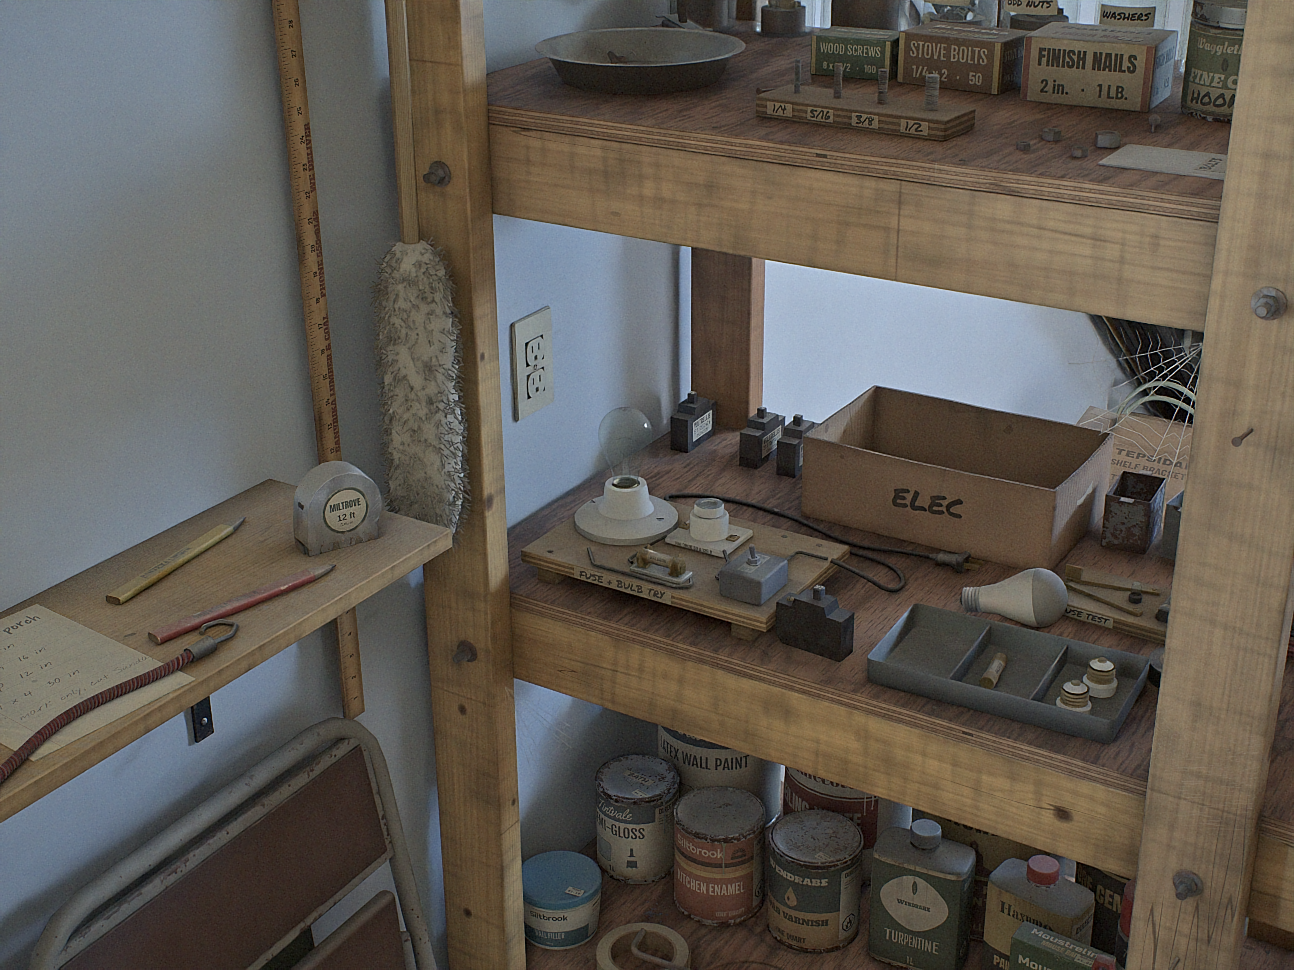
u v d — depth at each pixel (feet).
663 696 5.984
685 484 7.021
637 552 6.182
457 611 6.192
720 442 7.412
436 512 5.750
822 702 5.630
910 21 8.785
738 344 7.398
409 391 5.568
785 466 7.069
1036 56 5.393
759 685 5.743
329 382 5.573
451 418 5.673
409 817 6.592
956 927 6.737
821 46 5.815
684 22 6.302
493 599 6.111
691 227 5.263
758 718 5.794
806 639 5.773
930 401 6.979
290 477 5.619
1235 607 4.631
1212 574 4.632
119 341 4.895
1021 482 6.888
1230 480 4.516
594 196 5.412
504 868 6.556
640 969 6.926
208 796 5.608
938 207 4.816
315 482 4.985
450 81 5.394
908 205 4.862
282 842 5.561
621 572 6.053
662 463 7.214
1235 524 4.550
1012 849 6.867
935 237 4.852
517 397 6.592
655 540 6.251
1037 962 6.295
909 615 5.873
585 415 7.055
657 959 6.822
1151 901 5.087
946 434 6.994
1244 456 4.474
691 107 5.426
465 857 6.633
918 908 6.766
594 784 7.764
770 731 5.786
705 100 5.517
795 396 8.687
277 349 5.443
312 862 5.678
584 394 7.015
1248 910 5.072
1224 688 4.729
